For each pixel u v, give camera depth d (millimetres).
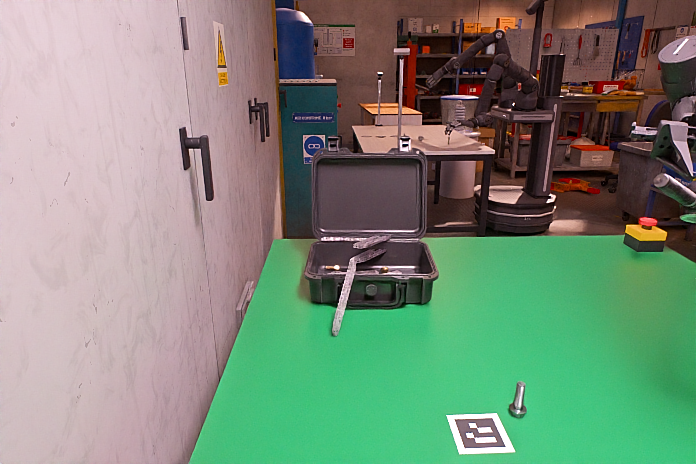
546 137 3452
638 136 683
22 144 446
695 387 718
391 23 6750
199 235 1030
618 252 1240
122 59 663
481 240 1328
